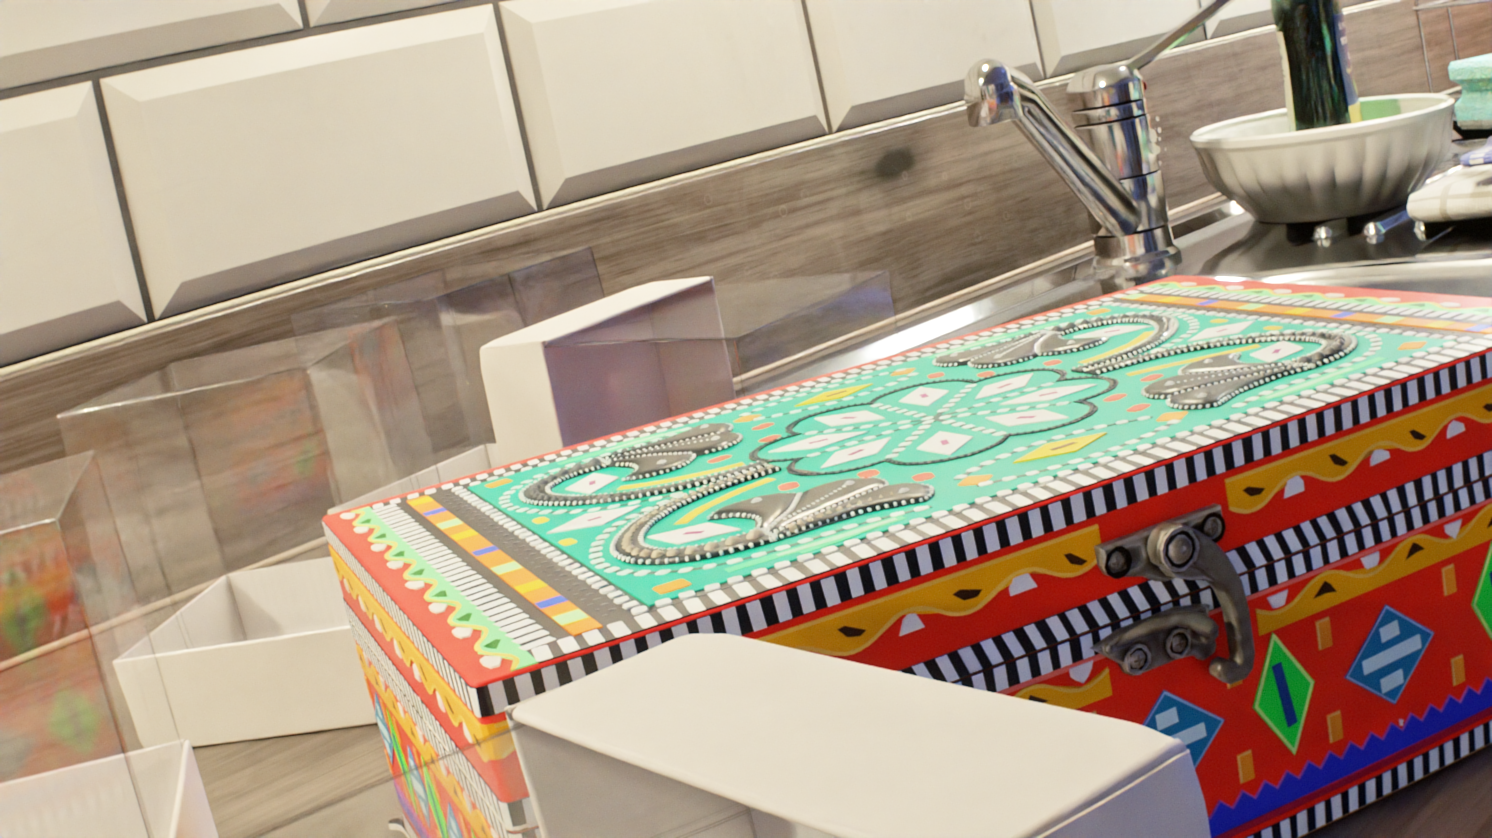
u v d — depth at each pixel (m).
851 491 0.312
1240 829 0.308
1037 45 1.107
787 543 0.293
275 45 0.736
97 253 0.674
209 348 0.698
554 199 0.838
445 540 0.347
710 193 0.889
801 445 0.361
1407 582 0.317
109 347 0.667
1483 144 1.210
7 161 0.647
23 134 0.652
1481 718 0.328
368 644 0.371
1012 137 1.060
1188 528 0.289
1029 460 0.312
